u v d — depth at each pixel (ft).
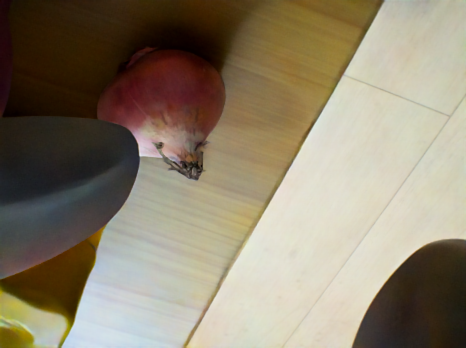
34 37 1.036
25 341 0.979
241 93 1.072
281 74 1.044
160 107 0.915
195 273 1.347
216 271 1.339
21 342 0.982
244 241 1.281
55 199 0.337
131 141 0.385
